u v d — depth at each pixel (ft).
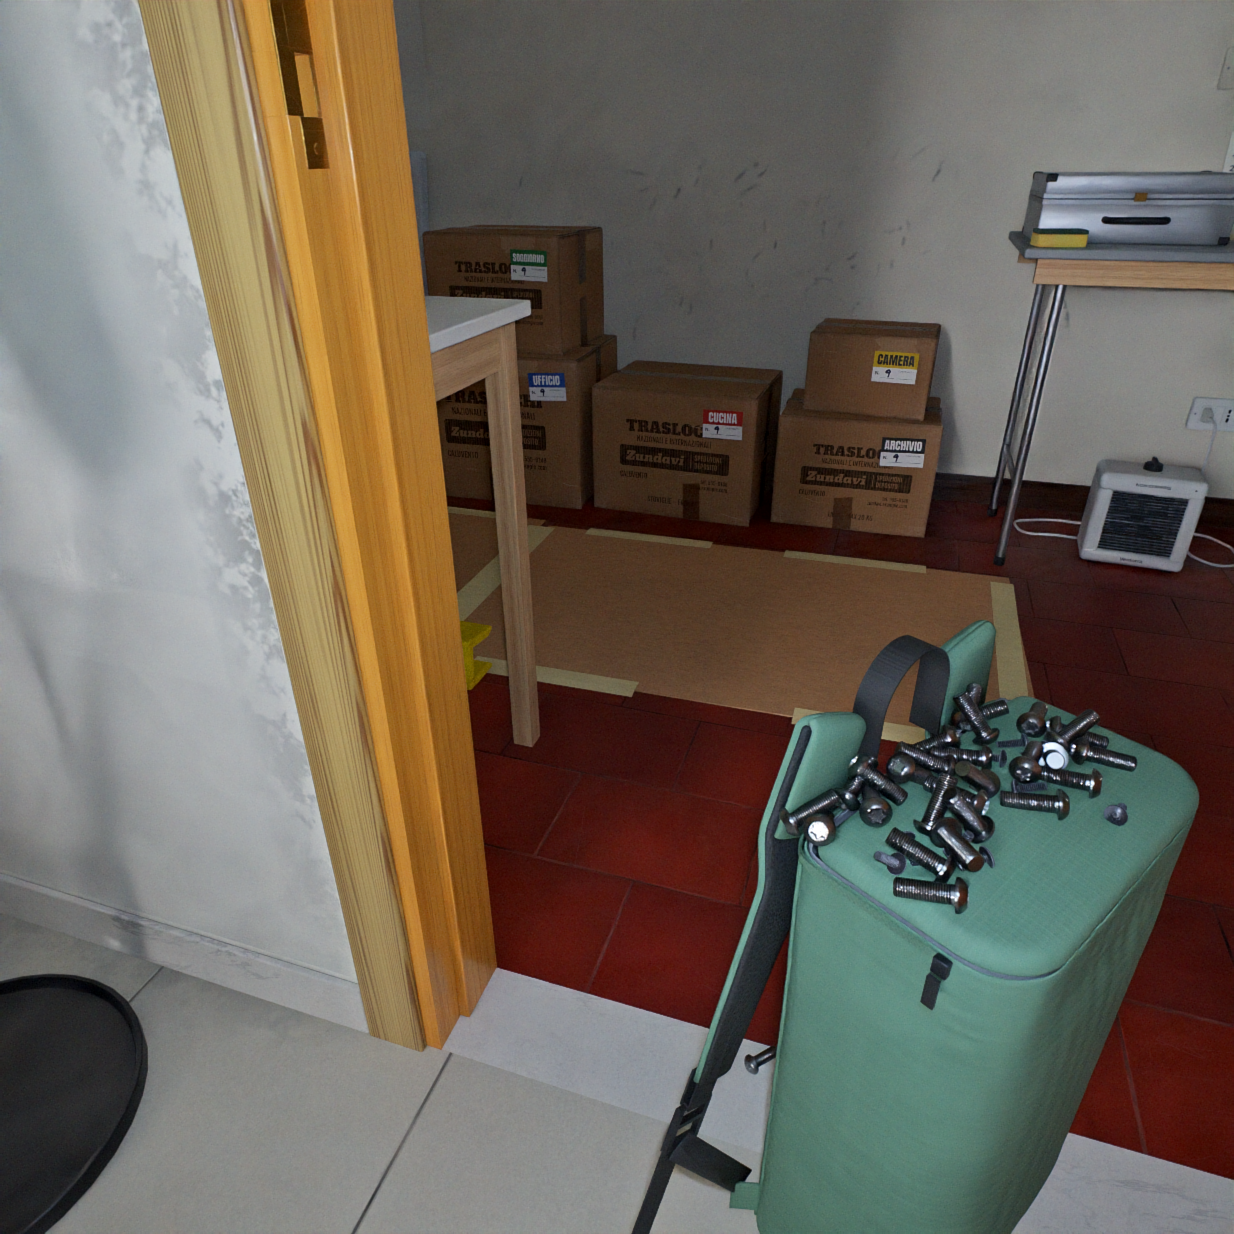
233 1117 2.940
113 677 2.776
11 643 2.871
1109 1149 2.818
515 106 7.803
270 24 1.665
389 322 2.110
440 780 2.741
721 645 5.735
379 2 1.898
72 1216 2.668
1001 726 2.159
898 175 7.089
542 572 6.776
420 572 2.430
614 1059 3.116
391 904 2.785
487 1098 2.991
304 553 2.213
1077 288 7.045
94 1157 2.737
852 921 1.788
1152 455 7.425
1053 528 7.496
